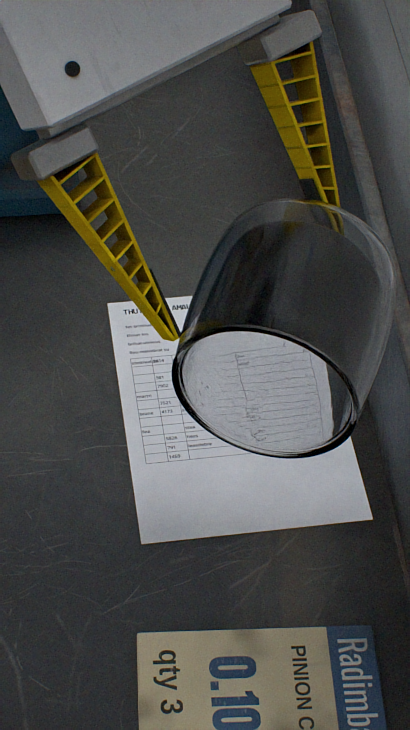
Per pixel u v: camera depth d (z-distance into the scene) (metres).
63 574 0.753
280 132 0.631
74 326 0.870
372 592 0.751
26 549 0.763
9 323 0.870
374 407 0.819
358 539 0.773
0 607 0.739
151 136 0.989
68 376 0.843
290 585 0.753
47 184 0.581
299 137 0.618
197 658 0.717
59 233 0.923
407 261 0.898
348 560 0.764
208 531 0.772
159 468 0.800
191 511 0.781
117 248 0.597
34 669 0.716
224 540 0.770
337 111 0.875
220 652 0.720
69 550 0.763
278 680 0.710
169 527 0.774
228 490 0.791
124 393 0.835
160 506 0.782
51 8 0.555
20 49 0.552
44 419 0.822
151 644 0.721
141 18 0.571
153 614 0.739
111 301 0.885
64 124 0.575
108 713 0.701
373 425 0.825
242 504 0.785
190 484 0.793
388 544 0.771
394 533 0.775
